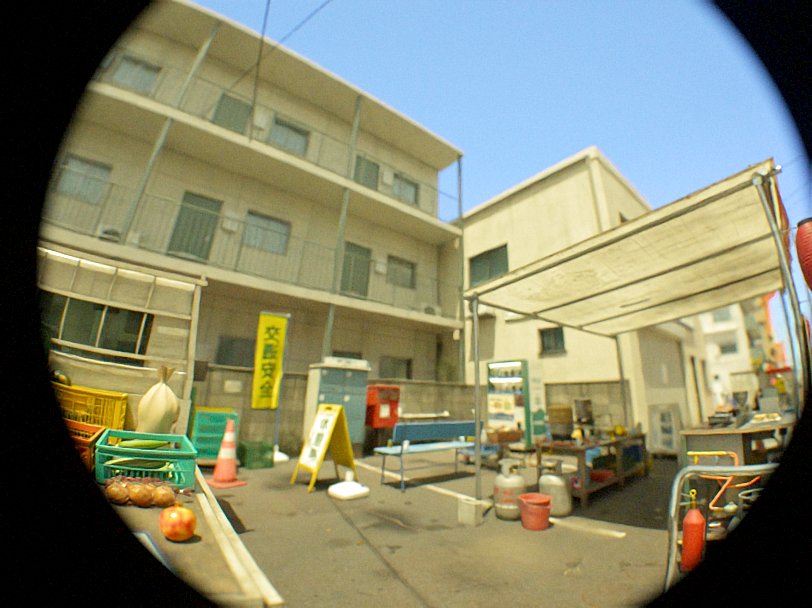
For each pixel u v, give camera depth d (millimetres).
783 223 2032
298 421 5696
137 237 6008
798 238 1571
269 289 6674
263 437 5269
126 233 5265
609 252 2778
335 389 5717
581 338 7268
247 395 5289
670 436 4773
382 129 10896
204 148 7071
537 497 2805
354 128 9176
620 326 5087
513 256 9289
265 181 8305
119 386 1849
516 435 5161
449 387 8046
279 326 5513
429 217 10171
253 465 4314
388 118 10444
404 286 10374
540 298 3722
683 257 2895
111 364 1823
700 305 4251
